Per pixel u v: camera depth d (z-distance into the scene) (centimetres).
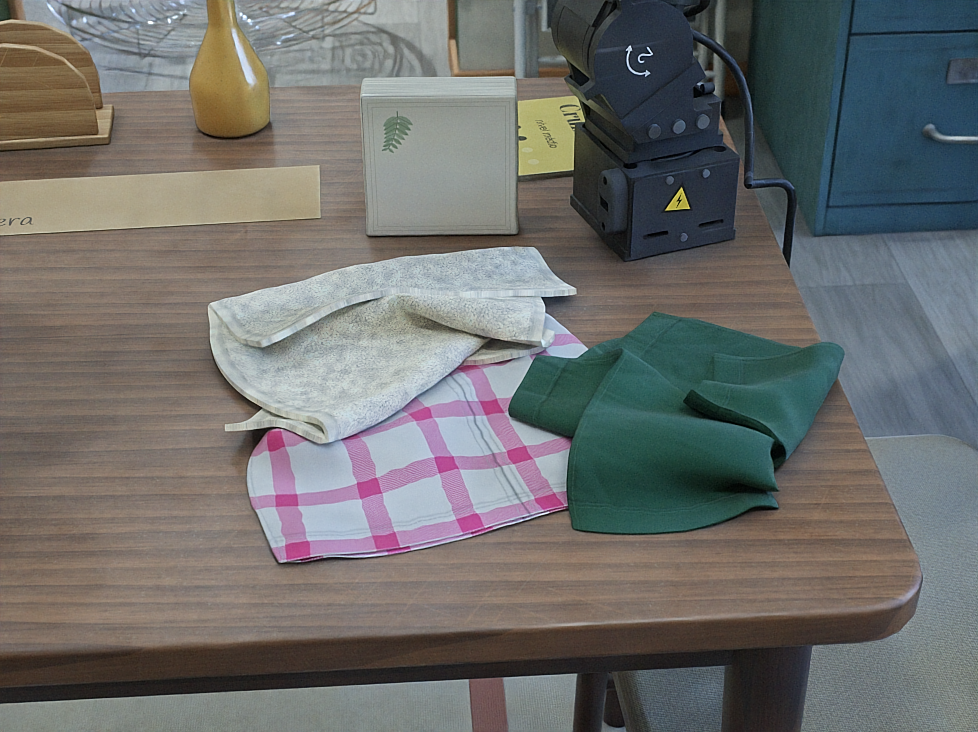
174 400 97.5
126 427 95.2
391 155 110.9
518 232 115.0
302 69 328.6
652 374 94.6
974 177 262.7
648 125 107.0
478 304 99.2
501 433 93.7
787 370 97.2
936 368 233.7
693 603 81.8
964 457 138.7
